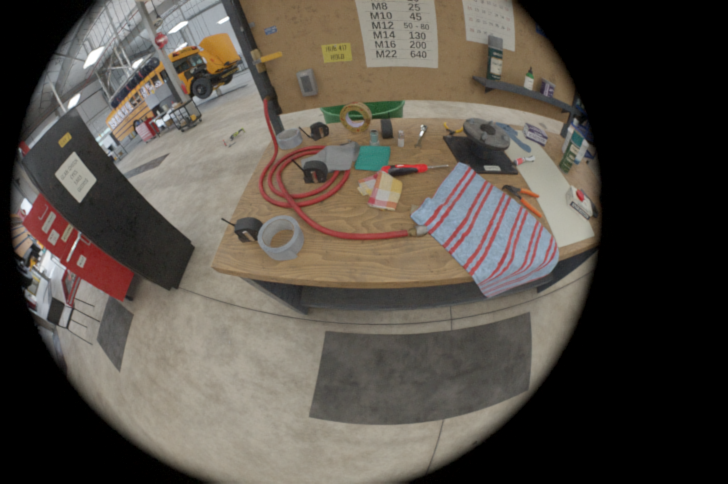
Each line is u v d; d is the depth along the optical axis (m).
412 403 0.583
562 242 0.210
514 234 0.310
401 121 0.756
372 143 0.653
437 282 0.349
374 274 0.391
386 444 0.433
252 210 0.621
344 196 0.558
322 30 0.523
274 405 0.756
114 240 0.948
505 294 0.641
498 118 1.919
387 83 0.645
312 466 0.396
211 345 1.095
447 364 0.667
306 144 0.800
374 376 0.773
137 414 0.566
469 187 0.445
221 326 1.190
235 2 0.406
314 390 0.794
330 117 1.190
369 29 0.486
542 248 0.244
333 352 0.935
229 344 1.087
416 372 0.709
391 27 0.458
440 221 0.408
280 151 0.818
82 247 0.988
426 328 0.867
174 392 0.815
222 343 1.098
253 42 0.548
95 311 1.473
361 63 0.604
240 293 1.348
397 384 0.698
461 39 0.391
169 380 0.889
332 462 0.406
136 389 0.775
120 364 0.944
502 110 2.043
